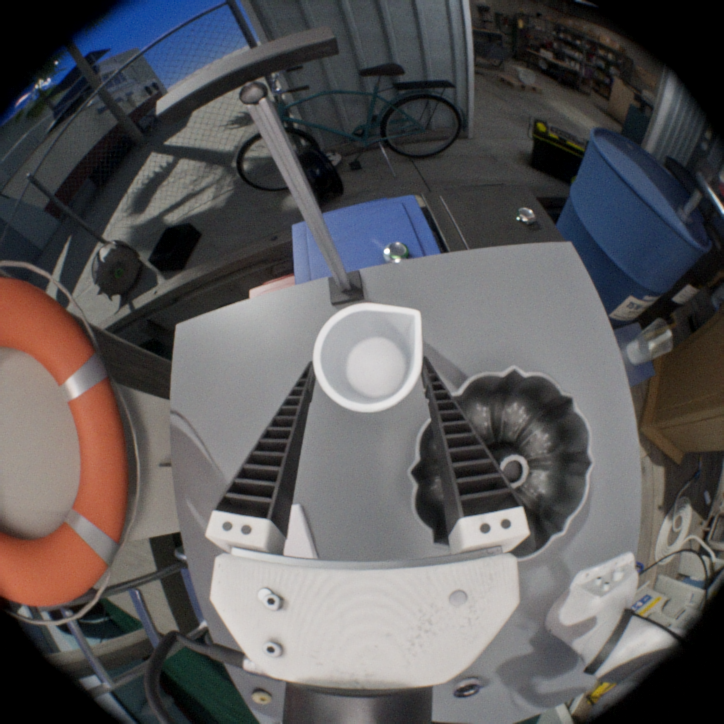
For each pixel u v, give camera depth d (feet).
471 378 1.079
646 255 1.465
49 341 0.921
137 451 1.631
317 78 4.158
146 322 6.357
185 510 1.479
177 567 2.245
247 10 1.705
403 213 2.694
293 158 0.781
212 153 9.065
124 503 1.256
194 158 9.502
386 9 2.183
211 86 0.417
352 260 2.622
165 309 6.239
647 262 1.509
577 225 2.244
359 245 2.664
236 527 0.293
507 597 0.183
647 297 1.862
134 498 1.576
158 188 9.452
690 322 3.077
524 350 1.371
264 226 6.261
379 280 1.673
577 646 0.434
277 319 1.738
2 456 0.489
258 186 6.112
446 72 4.011
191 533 1.422
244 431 1.561
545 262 1.488
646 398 3.227
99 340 2.543
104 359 2.592
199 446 1.594
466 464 0.357
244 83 0.464
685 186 0.938
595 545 0.911
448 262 1.620
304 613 0.197
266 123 0.630
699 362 1.822
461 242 2.507
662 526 2.196
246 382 1.652
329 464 1.412
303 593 0.217
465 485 0.340
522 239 2.339
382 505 1.296
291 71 3.779
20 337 0.695
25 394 0.805
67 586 0.458
